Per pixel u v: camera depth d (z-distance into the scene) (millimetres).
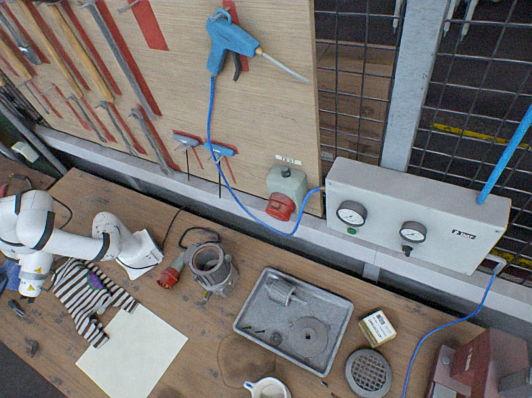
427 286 1049
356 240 933
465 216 608
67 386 1031
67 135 1480
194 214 1454
